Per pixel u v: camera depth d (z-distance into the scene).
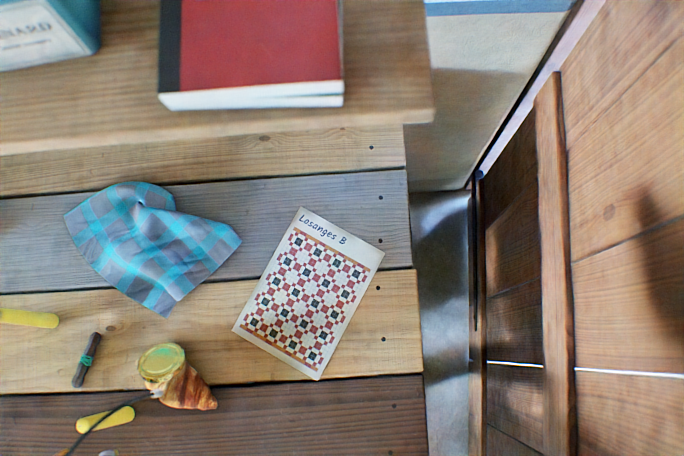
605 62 0.702
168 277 0.842
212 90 0.455
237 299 0.865
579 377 0.773
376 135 0.909
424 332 1.627
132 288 0.867
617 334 0.661
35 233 0.885
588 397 0.738
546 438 0.860
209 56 0.460
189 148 0.907
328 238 0.879
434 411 1.589
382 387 0.841
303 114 0.492
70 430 0.832
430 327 1.629
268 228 0.884
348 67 0.500
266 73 0.457
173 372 0.799
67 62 0.503
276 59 0.459
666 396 0.541
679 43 0.526
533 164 1.016
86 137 0.493
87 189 0.899
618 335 0.658
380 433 0.830
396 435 0.829
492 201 1.342
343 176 0.897
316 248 0.876
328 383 0.843
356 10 0.509
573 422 0.777
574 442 0.773
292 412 0.836
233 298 0.865
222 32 0.464
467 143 1.314
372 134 0.909
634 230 0.624
